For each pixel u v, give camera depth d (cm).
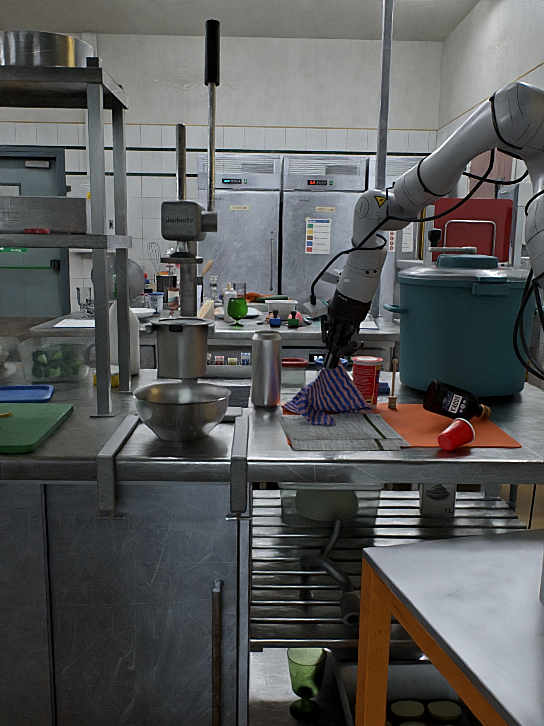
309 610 130.0
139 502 118.3
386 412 143.0
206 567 120.8
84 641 123.0
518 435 128.1
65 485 117.5
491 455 115.5
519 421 138.5
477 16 530.8
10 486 114.8
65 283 663.4
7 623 119.5
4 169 653.1
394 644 120.9
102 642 123.1
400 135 644.3
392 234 574.4
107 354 135.6
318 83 634.9
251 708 153.1
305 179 564.8
